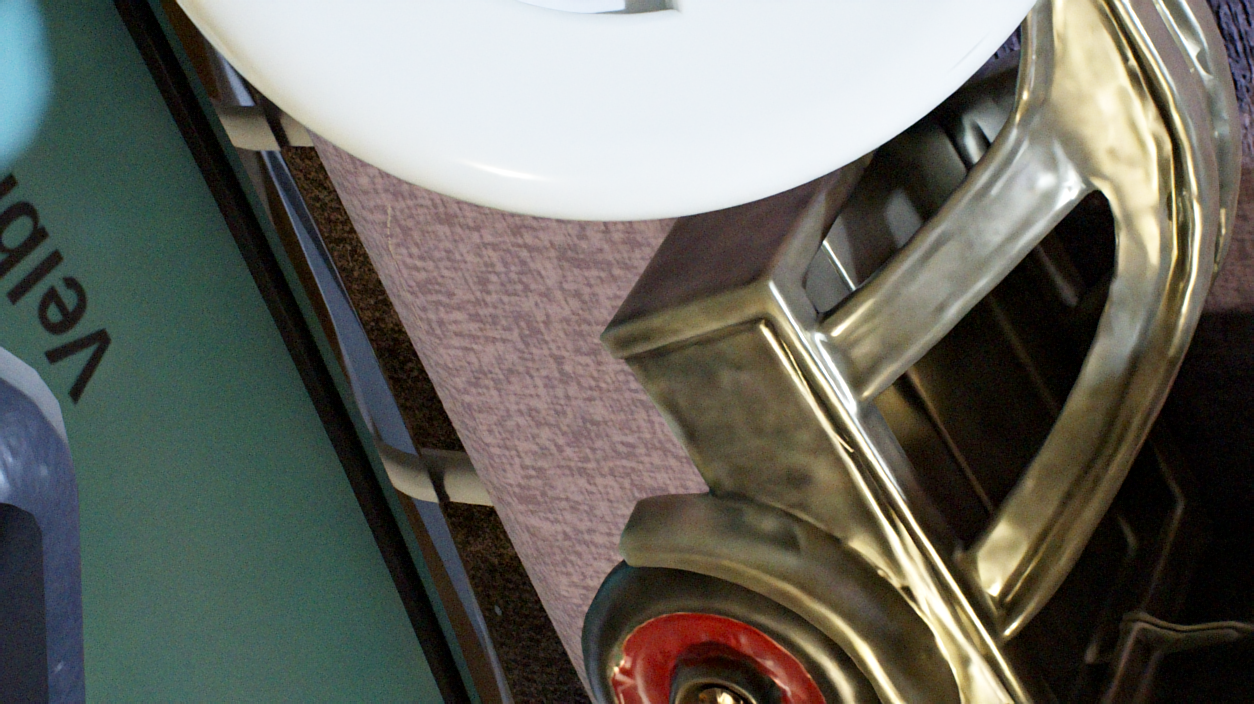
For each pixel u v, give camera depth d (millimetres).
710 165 153
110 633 321
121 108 311
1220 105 210
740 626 227
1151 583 242
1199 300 212
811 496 220
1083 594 246
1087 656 244
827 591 220
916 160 240
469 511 1933
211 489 327
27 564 80
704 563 222
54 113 305
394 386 1888
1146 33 201
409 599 357
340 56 151
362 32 151
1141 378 215
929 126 237
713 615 227
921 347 211
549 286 286
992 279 210
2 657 79
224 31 152
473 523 1939
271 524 334
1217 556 246
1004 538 218
